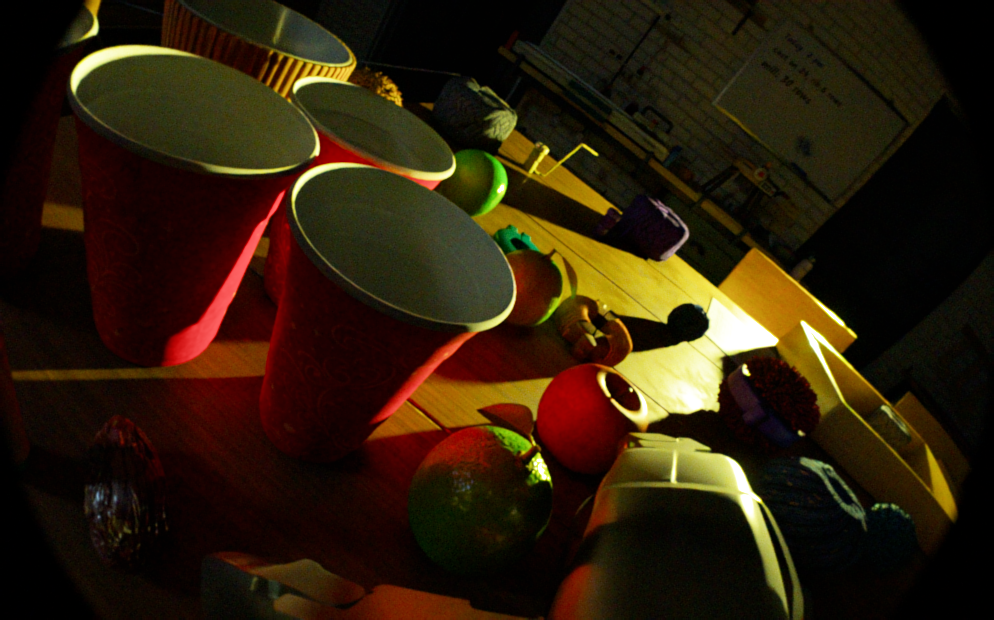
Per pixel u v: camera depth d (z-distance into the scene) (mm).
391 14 2884
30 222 150
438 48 3735
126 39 1709
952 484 669
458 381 269
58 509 118
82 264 182
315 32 261
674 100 2474
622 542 73
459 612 84
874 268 5147
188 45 185
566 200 696
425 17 3220
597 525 81
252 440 176
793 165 2322
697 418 409
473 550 155
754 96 2307
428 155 229
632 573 66
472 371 283
